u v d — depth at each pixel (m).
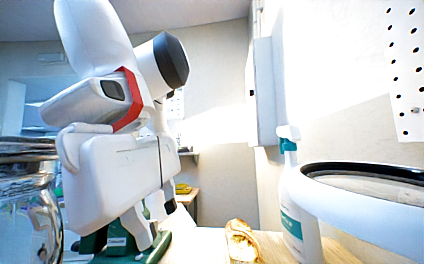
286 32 0.739
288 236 0.386
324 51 0.473
